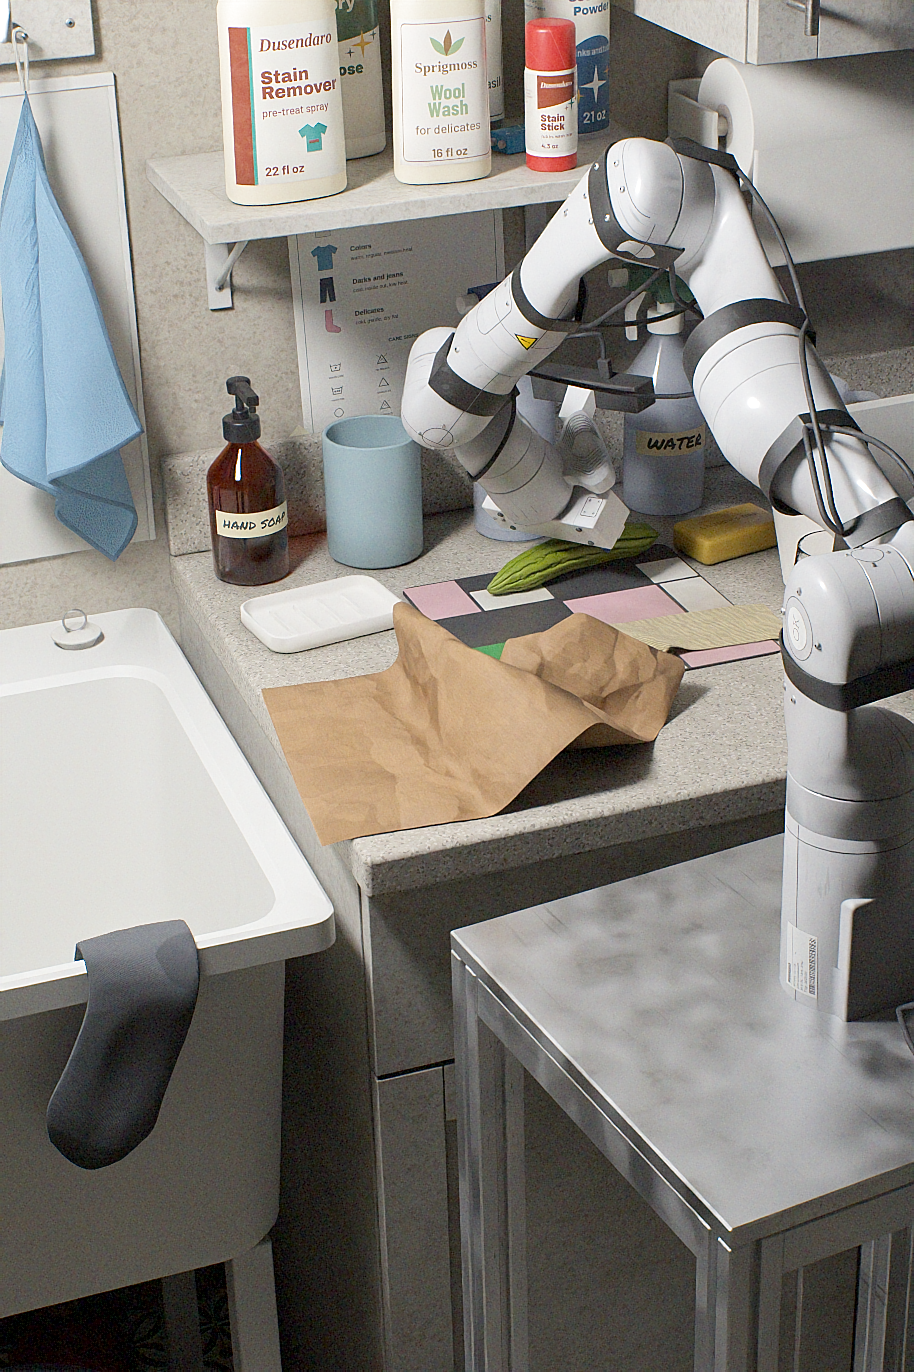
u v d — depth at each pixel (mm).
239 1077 1908
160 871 2306
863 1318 2170
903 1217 1543
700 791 1898
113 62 2135
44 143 2138
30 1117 1855
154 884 2318
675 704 2028
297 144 2008
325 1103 2136
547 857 1872
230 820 2014
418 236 2301
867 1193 1515
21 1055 1824
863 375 2515
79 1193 1908
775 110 2216
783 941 1688
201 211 2017
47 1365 2286
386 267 2303
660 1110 1580
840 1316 2245
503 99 2188
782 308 1709
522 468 2124
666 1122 1568
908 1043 1630
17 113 2119
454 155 2059
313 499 2359
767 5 1971
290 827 2070
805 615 1554
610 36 2284
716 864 1855
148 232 2211
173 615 2385
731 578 2254
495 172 2103
